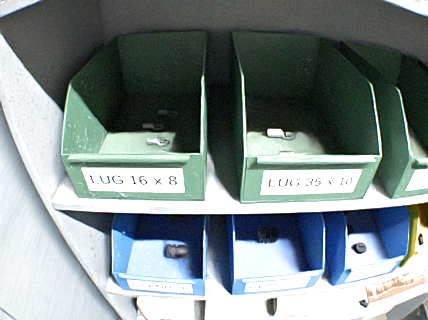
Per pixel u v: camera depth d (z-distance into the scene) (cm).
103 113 39.4
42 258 43.1
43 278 42.2
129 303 61.2
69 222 36.4
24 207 39.2
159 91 49.1
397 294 64.3
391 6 39.3
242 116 28.0
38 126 28.9
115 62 43.0
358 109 31.6
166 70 46.5
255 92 48.6
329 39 46.3
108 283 48.6
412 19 39.9
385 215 52.7
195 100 48.4
